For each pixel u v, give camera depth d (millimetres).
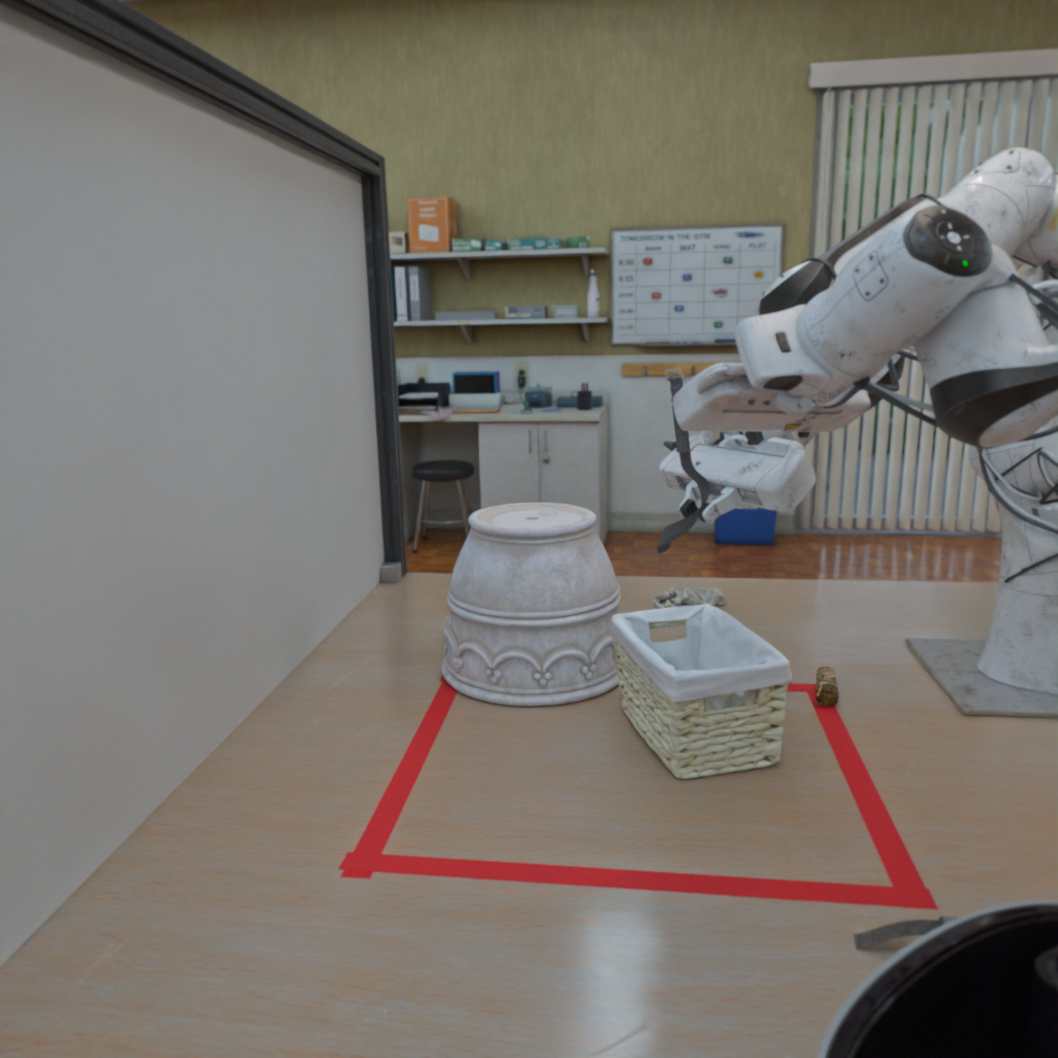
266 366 1329
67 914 860
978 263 681
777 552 4789
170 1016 731
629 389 5126
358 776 1108
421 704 1310
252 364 1282
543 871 911
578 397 4780
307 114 1372
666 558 4714
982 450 1322
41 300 833
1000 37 4440
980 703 1257
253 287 1282
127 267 970
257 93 1199
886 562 4561
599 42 4721
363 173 1727
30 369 819
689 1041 696
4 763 791
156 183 1026
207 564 1156
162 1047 700
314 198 1514
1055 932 594
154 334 1025
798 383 790
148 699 1021
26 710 819
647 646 1131
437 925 834
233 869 925
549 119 4850
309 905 866
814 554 4736
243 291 1250
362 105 4981
